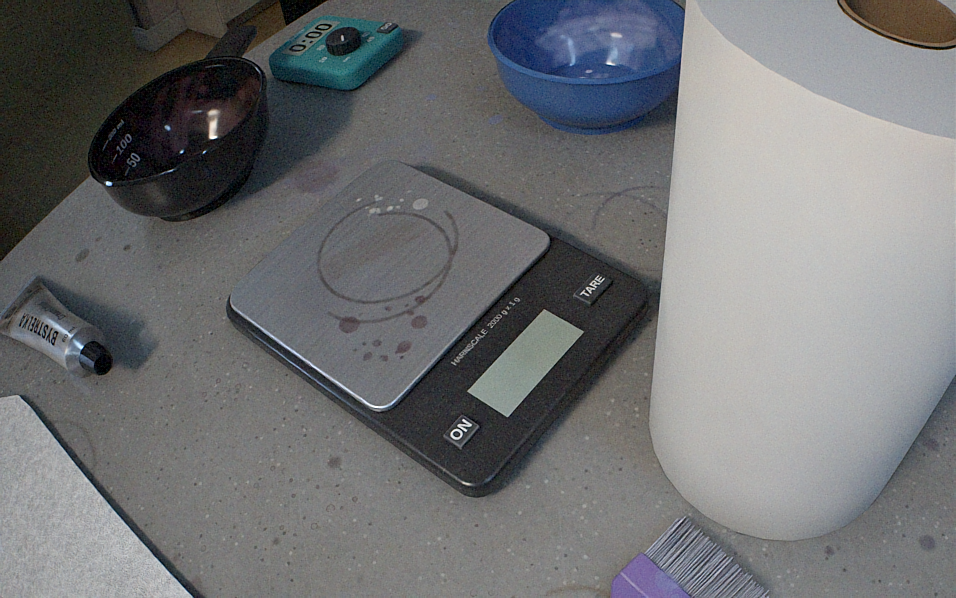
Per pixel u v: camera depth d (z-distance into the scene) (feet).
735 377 0.860
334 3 1.886
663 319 0.971
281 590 1.098
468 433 1.149
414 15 1.825
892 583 1.112
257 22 7.077
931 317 0.693
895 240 0.605
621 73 1.642
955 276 0.642
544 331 1.244
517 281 1.294
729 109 0.602
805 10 0.588
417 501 1.168
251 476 1.184
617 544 1.140
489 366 1.214
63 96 6.742
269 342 1.240
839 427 0.863
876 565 1.126
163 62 6.837
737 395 0.881
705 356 0.879
